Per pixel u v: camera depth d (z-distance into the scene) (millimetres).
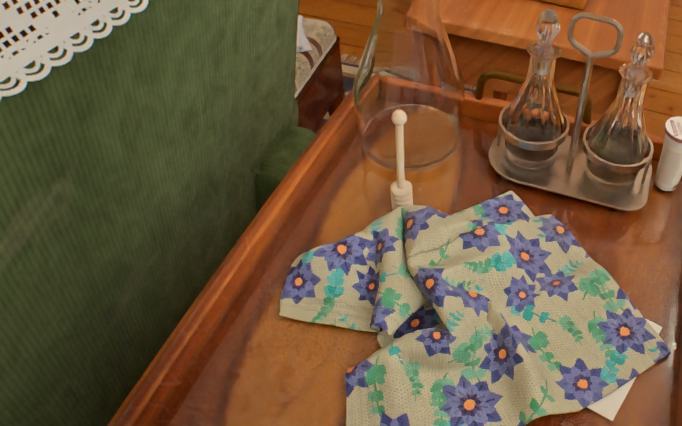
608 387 460
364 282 492
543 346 478
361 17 2244
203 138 676
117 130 509
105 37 450
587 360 475
